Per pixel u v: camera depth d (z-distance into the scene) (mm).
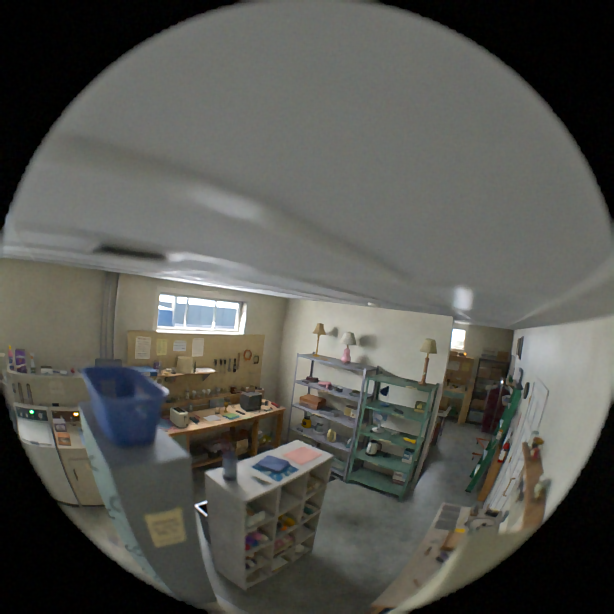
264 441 4450
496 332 6747
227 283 2771
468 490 3300
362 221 423
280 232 556
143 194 358
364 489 3651
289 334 5235
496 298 981
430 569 1104
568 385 1172
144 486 911
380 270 821
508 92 86
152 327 3295
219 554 1598
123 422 983
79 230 595
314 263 903
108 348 2812
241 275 1668
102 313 2691
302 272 1176
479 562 286
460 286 859
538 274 476
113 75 87
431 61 92
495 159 171
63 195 308
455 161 198
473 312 2109
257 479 1695
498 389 4450
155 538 894
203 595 1037
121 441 986
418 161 217
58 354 2234
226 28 79
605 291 364
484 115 124
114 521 1119
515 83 70
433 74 104
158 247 868
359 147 215
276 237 604
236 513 1456
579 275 366
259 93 151
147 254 1005
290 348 5201
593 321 863
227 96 153
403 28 69
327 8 63
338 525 2759
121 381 1389
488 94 100
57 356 2221
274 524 1689
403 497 3396
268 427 5269
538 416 1825
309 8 64
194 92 143
